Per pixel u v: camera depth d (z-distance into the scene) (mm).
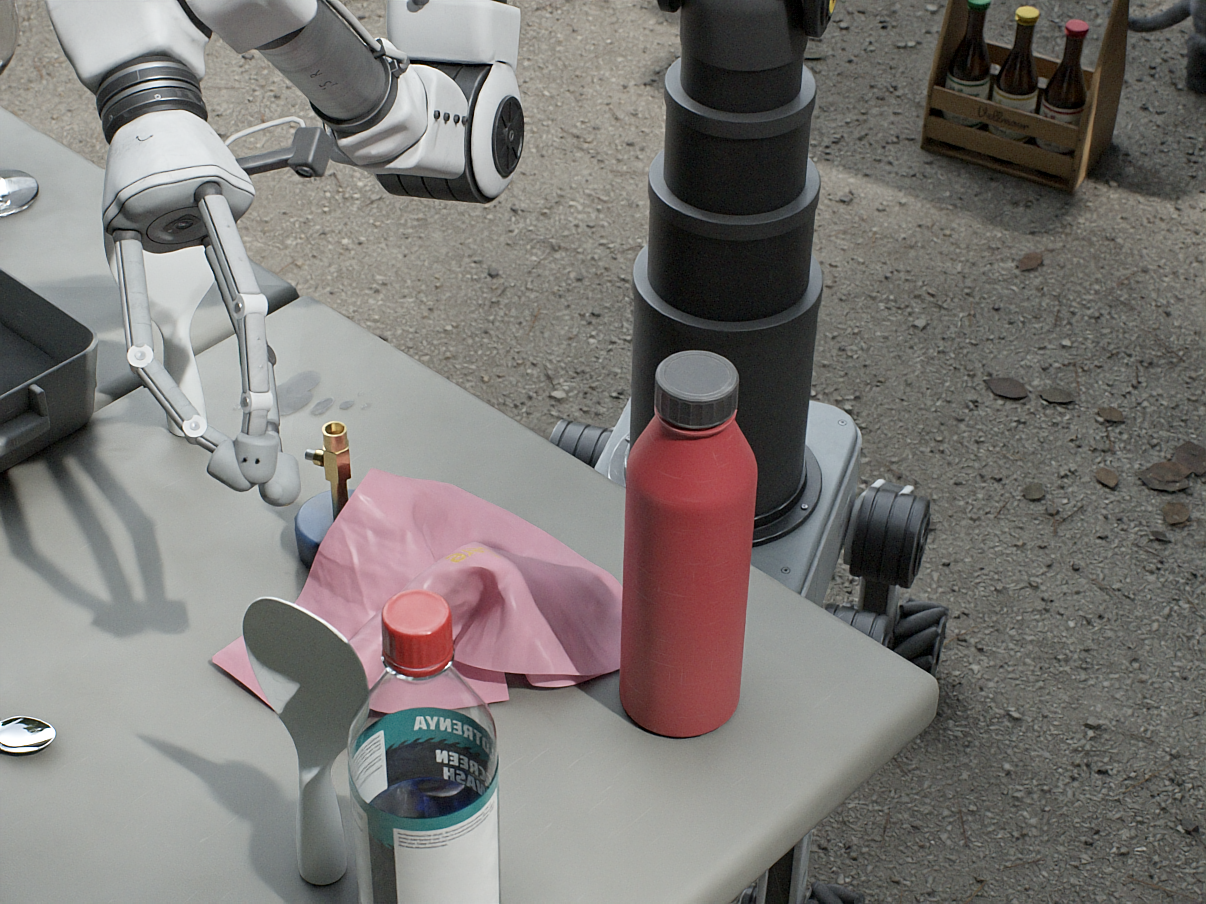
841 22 3555
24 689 1375
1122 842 2273
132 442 1557
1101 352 2903
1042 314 2964
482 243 3066
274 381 1272
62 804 1305
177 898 1254
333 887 1262
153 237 1265
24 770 1324
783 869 2034
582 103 3352
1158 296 3000
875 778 2332
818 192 1848
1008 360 2886
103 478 1528
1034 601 2542
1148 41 3525
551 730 1357
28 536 1481
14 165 1823
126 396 1598
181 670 1390
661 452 1231
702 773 1332
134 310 1234
